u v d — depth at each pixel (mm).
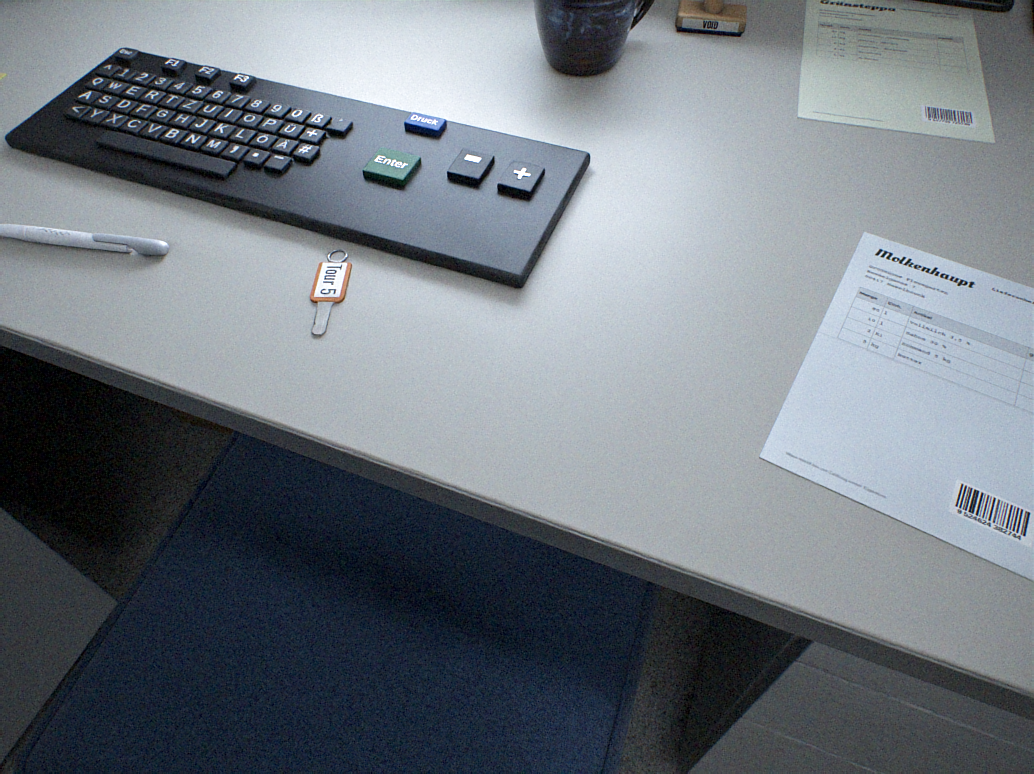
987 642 350
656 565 379
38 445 1320
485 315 479
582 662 628
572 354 459
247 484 731
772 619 376
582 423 428
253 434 454
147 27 708
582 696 614
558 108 614
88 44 692
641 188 551
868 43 661
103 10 730
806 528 386
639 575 396
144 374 457
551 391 442
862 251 505
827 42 663
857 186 547
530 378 448
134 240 512
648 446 418
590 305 483
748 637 713
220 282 502
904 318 468
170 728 604
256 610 652
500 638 644
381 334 472
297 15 715
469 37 684
